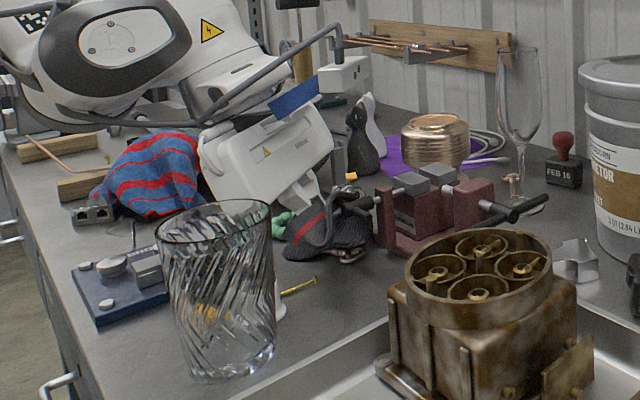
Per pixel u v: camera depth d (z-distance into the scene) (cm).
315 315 52.3
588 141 96.2
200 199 75.7
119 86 48.9
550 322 41.3
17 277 222.6
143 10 51.0
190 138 76.8
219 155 51.5
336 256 63.1
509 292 38.9
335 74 56.2
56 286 56.9
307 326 50.7
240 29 59.3
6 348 179.1
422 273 44.3
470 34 108.5
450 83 119.2
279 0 124.0
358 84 144.5
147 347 47.6
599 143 60.6
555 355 42.0
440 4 118.0
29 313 198.6
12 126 105.2
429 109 125.4
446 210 66.6
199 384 43.3
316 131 68.2
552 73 99.7
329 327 50.5
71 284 57.3
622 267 60.0
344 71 56.9
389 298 42.6
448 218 67.0
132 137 108.8
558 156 82.1
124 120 51.9
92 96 48.0
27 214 74.1
